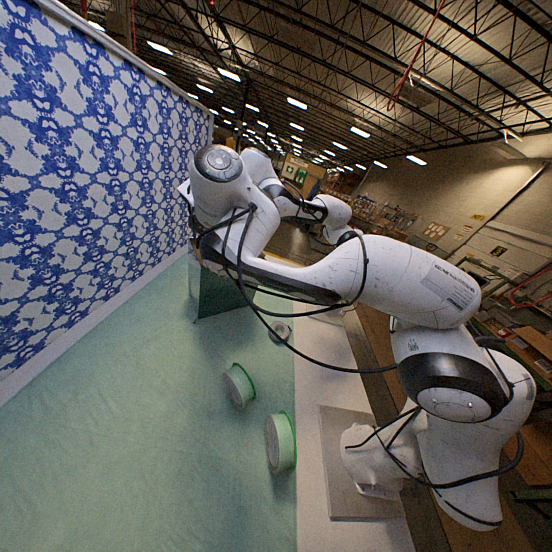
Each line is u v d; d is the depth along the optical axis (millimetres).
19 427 339
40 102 313
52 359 461
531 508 1069
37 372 426
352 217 5946
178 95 670
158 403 473
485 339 203
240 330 776
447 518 922
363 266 201
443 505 255
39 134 330
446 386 169
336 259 215
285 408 576
